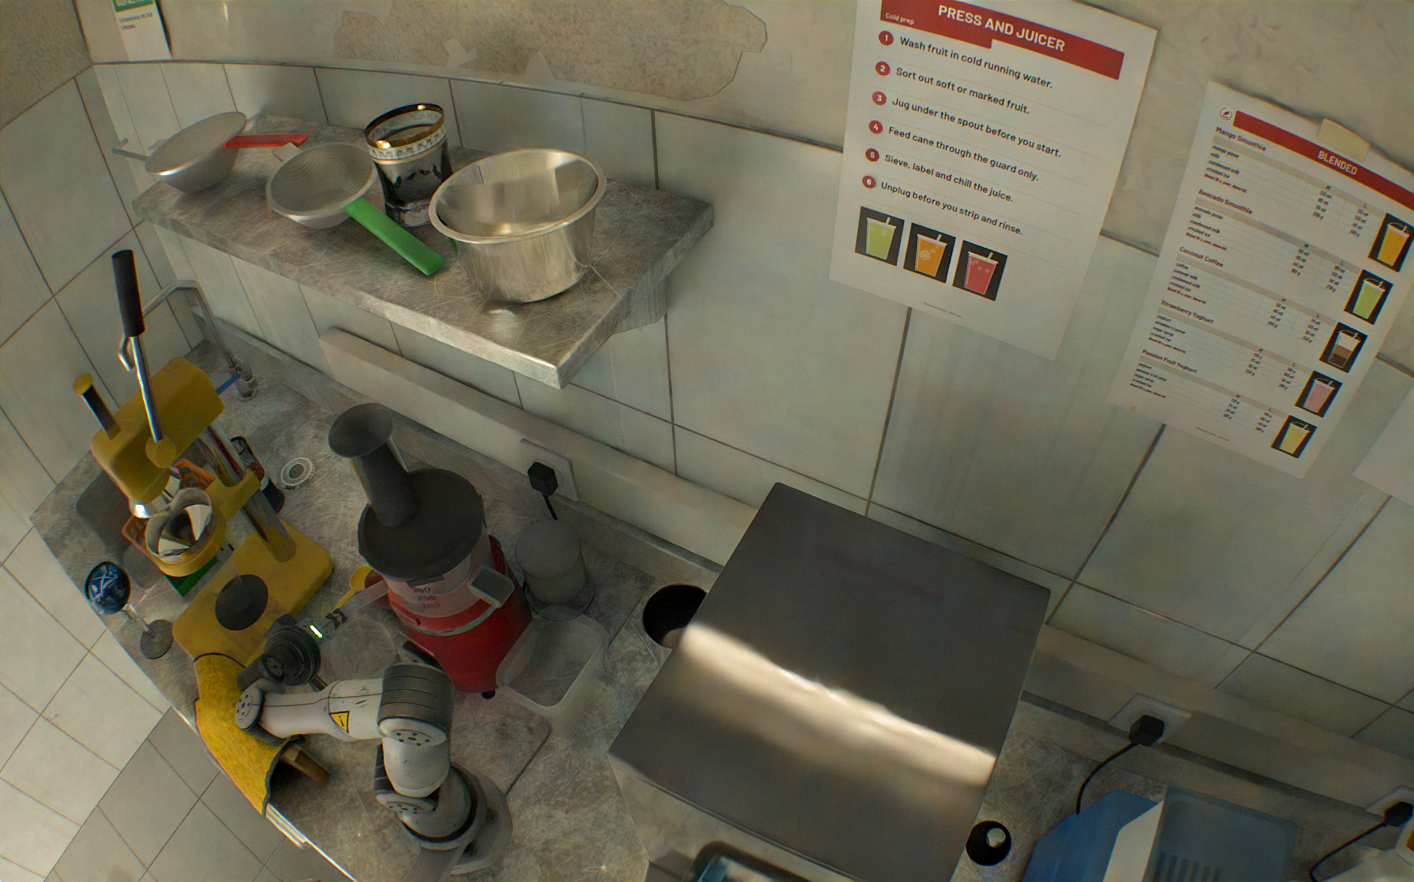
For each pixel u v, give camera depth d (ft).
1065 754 3.137
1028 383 2.112
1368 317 1.355
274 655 2.391
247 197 2.505
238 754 3.035
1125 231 1.674
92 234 4.264
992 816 2.981
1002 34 1.498
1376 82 1.042
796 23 1.765
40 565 4.489
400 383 3.812
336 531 4.142
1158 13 1.279
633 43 2.031
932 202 1.897
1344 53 1.057
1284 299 1.487
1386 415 1.460
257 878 5.082
